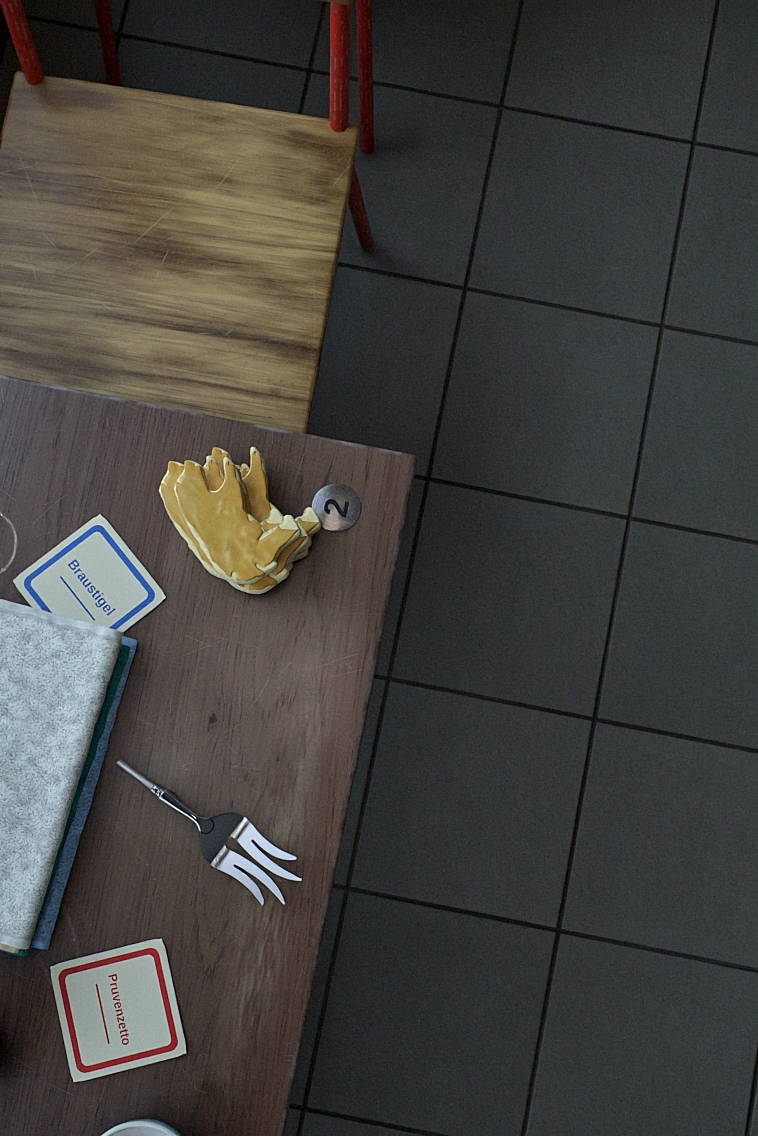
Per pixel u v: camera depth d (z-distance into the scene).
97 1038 1.008
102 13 1.756
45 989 1.015
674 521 1.841
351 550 1.070
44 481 1.076
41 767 1.007
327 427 1.856
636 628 1.818
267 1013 1.014
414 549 1.831
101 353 1.383
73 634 1.023
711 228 1.908
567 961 1.748
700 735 1.796
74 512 1.073
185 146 1.419
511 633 1.815
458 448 1.854
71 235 1.402
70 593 1.060
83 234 1.403
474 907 1.758
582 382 1.871
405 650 1.809
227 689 1.052
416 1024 1.734
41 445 1.081
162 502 1.075
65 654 1.021
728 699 1.804
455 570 1.827
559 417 1.862
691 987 1.745
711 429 1.862
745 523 1.842
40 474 1.077
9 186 1.410
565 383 1.870
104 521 1.070
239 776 1.042
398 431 1.857
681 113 1.935
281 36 1.947
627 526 1.839
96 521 1.070
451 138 1.925
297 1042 1.012
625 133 1.929
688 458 1.855
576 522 1.840
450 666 1.807
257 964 1.020
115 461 1.080
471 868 1.766
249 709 1.050
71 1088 1.004
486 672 1.806
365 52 1.690
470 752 1.789
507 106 1.934
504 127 1.929
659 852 1.772
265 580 1.029
